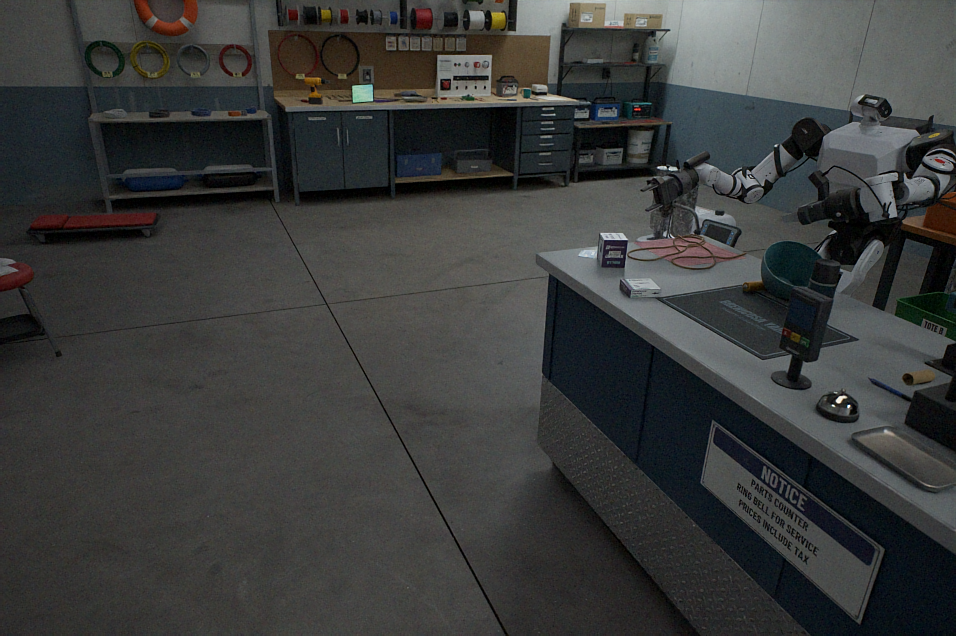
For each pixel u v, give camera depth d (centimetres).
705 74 752.8
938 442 143.7
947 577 127.4
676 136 808.9
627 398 217.0
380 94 705.2
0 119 595.8
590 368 235.8
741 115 712.1
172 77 631.9
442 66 705.3
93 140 584.1
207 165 671.1
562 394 256.8
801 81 640.4
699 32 753.1
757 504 168.2
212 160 671.1
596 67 789.3
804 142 251.8
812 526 153.3
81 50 594.6
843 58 598.3
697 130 774.9
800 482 155.1
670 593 209.1
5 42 577.5
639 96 825.0
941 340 189.8
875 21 568.0
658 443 204.8
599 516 256.5
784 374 168.3
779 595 167.4
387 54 693.5
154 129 642.1
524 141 712.9
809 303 156.1
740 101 711.0
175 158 658.1
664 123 787.1
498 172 731.4
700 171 251.6
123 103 624.9
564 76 764.0
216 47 633.3
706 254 253.1
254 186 655.7
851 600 146.5
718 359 175.6
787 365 173.6
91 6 589.7
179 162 660.7
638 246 260.3
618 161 804.3
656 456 206.7
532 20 739.5
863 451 139.8
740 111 712.7
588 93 797.6
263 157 687.8
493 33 728.7
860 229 246.3
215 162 672.8
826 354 179.9
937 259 328.0
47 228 529.5
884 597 140.3
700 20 749.5
